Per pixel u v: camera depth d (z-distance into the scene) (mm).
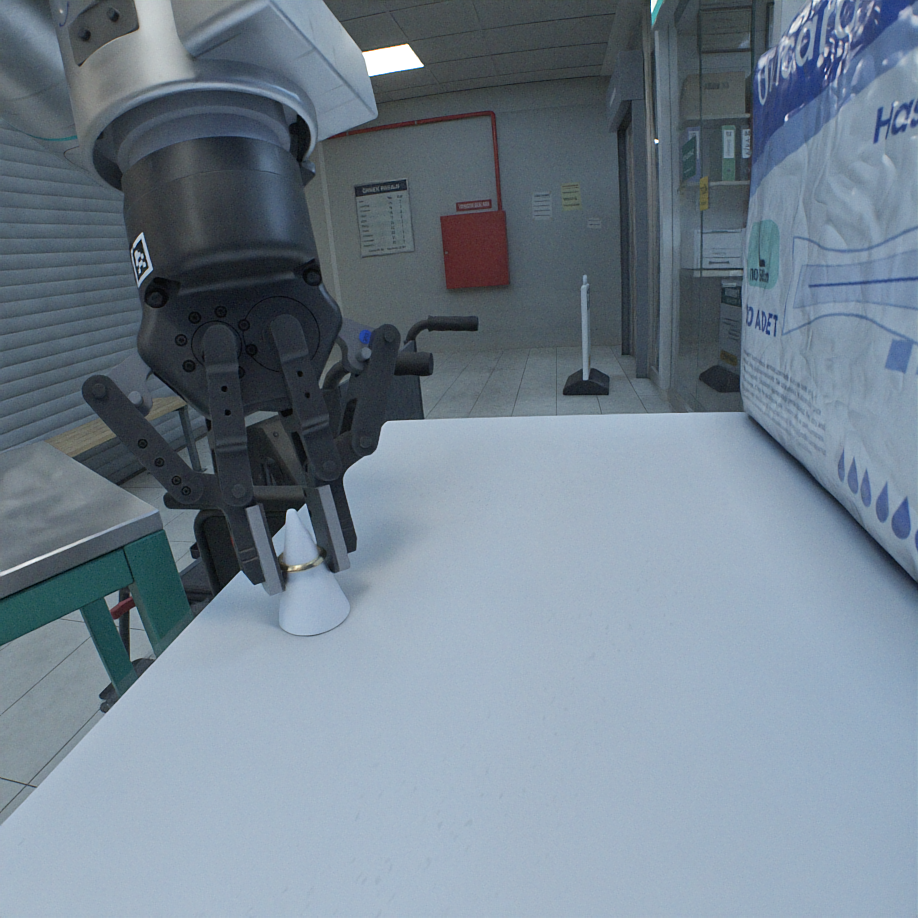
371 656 205
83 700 1351
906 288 182
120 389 188
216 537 844
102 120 164
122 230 3050
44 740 1214
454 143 5542
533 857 124
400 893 118
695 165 2626
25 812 140
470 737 164
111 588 348
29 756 1165
